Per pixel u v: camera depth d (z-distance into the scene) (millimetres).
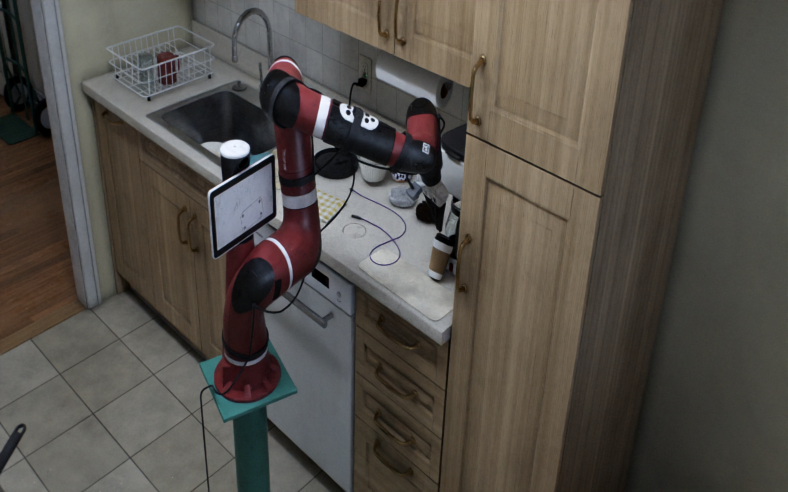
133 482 3035
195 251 3198
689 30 1892
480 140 1973
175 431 3248
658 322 2435
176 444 3193
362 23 2546
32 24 5265
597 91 1698
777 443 2269
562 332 1956
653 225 2116
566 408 2017
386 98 3016
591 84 1703
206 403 3379
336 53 3149
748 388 2286
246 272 2120
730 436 2372
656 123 1904
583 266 1854
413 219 2684
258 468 2451
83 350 3611
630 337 2253
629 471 2688
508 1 1804
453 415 2347
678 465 2537
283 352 2930
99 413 3310
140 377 3488
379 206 2742
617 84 1659
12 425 3239
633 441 2624
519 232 1967
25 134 5236
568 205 1836
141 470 3082
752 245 2158
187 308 3446
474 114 1962
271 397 2296
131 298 3924
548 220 1896
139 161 3370
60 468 3075
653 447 2587
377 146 1982
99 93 3382
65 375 3479
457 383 2293
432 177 2209
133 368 3531
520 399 2129
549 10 1728
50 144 5155
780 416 2239
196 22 3796
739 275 2209
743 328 2245
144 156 3321
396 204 2734
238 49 3604
